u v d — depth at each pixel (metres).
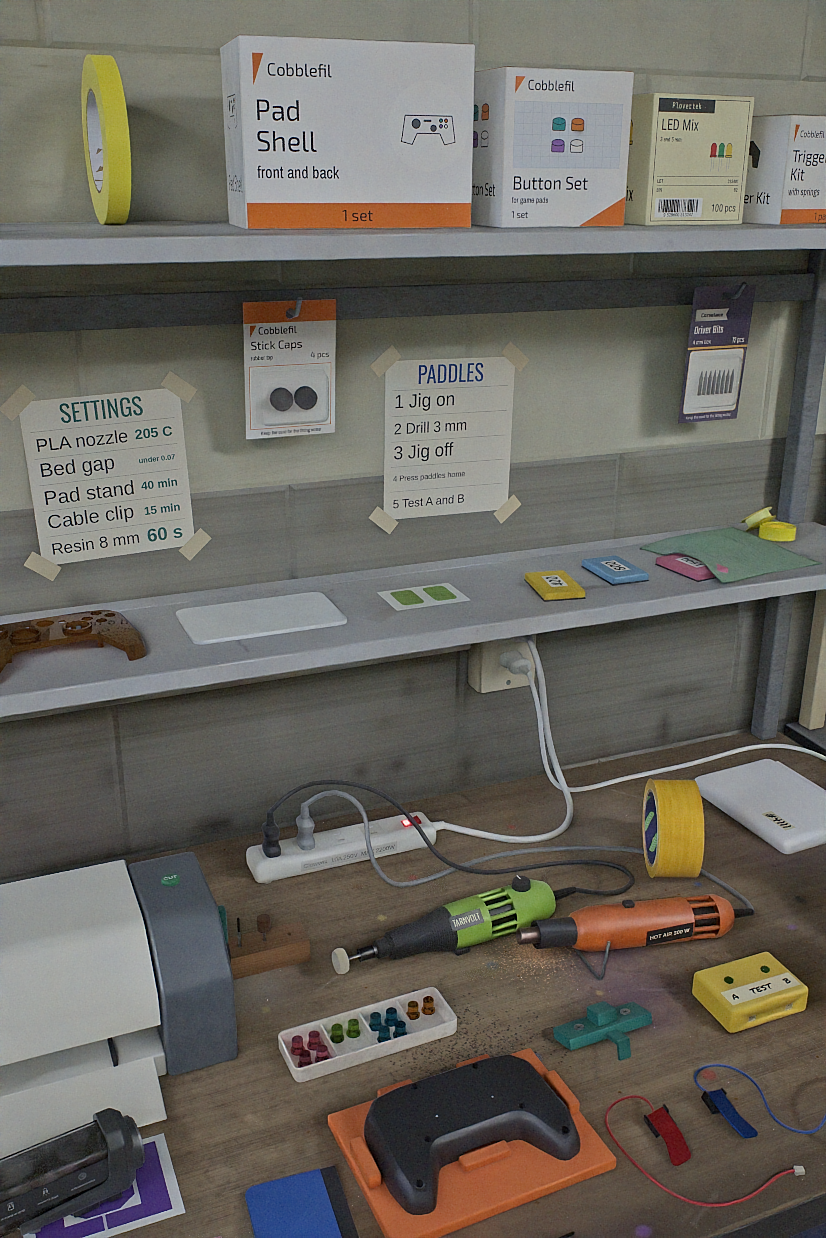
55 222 1.024
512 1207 0.845
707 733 1.557
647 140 1.035
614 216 1.030
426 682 1.356
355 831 1.282
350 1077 0.971
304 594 1.179
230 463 1.175
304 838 1.242
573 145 0.994
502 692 1.403
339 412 1.202
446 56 0.931
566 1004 1.058
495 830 1.336
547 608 1.158
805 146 1.079
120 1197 0.852
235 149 0.946
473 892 1.221
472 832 1.314
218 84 1.052
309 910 1.189
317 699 1.307
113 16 1.002
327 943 1.138
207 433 1.156
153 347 1.107
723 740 1.552
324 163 0.932
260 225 0.934
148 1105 0.925
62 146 1.020
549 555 1.319
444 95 0.941
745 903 1.193
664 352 1.331
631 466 1.366
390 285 1.179
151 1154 0.891
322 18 1.068
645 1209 0.850
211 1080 0.966
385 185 0.952
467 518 1.303
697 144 1.051
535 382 1.279
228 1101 0.945
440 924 1.104
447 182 0.965
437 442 1.255
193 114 1.052
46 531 1.125
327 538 1.245
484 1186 0.853
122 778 1.247
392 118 0.935
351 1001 1.059
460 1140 0.872
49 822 1.231
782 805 1.350
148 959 0.946
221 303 1.092
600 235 0.958
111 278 1.072
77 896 0.989
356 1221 0.838
